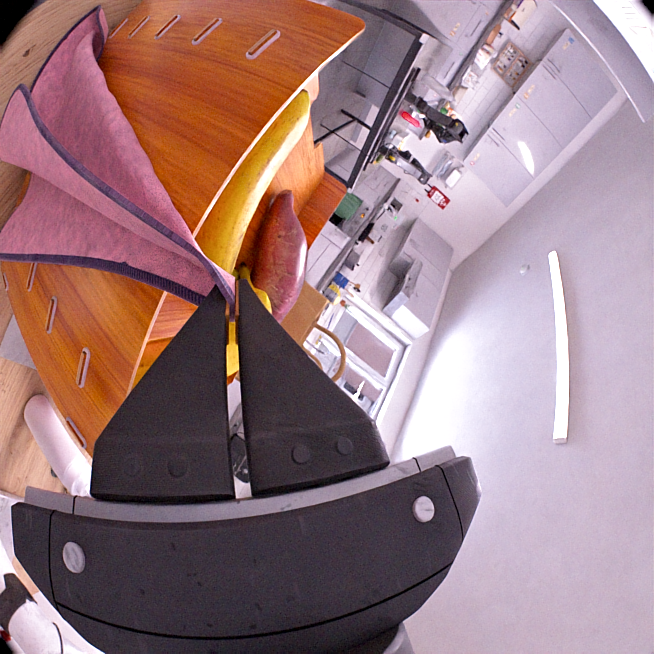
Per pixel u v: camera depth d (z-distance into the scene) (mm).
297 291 285
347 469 59
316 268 2298
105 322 106
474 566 980
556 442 959
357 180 1748
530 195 2376
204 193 102
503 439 1362
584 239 1306
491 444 1438
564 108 1264
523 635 483
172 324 198
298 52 95
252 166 131
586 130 1370
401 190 3391
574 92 1071
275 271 259
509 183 2221
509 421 1394
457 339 2668
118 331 107
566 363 1107
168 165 100
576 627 309
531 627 482
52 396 110
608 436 682
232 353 178
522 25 966
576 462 797
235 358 182
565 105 1235
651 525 270
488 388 1773
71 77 59
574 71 915
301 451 58
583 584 418
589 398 884
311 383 74
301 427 63
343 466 60
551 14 691
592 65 718
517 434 1273
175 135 98
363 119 2841
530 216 2271
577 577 464
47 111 66
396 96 1148
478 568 950
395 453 2541
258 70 96
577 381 1009
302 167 258
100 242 96
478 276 2935
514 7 811
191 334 72
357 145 3194
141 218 73
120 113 80
